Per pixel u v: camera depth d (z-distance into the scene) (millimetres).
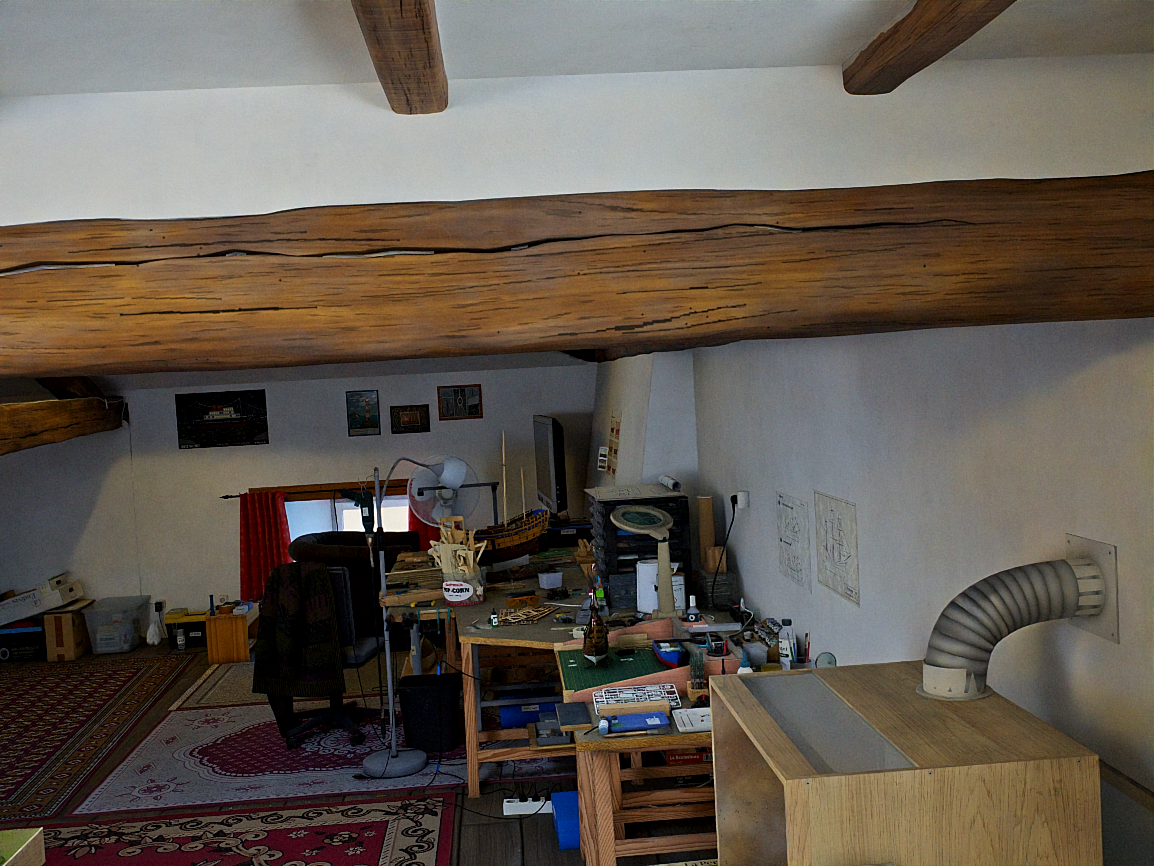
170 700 6777
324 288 1458
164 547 8555
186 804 4994
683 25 1299
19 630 8041
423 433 8650
